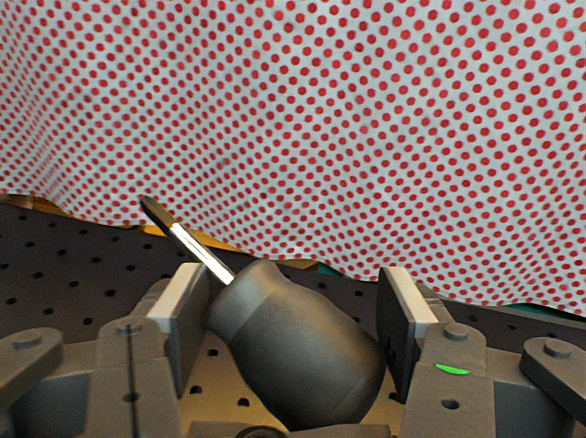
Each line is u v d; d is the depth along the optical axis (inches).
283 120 20.69
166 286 4.94
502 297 23.71
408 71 18.40
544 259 22.80
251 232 24.64
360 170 21.39
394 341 4.46
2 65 23.26
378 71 18.84
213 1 18.92
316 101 20.41
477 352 3.38
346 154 21.47
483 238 21.79
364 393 4.35
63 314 20.38
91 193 25.35
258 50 19.26
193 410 17.16
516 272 22.84
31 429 3.36
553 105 18.06
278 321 4.62
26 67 22.27
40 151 25.55
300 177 22.53
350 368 4.40
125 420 2.34
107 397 2.52
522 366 3.45
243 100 20.77
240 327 4.79
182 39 20.52
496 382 3.37
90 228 25.89
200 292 4.99
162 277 23.41
